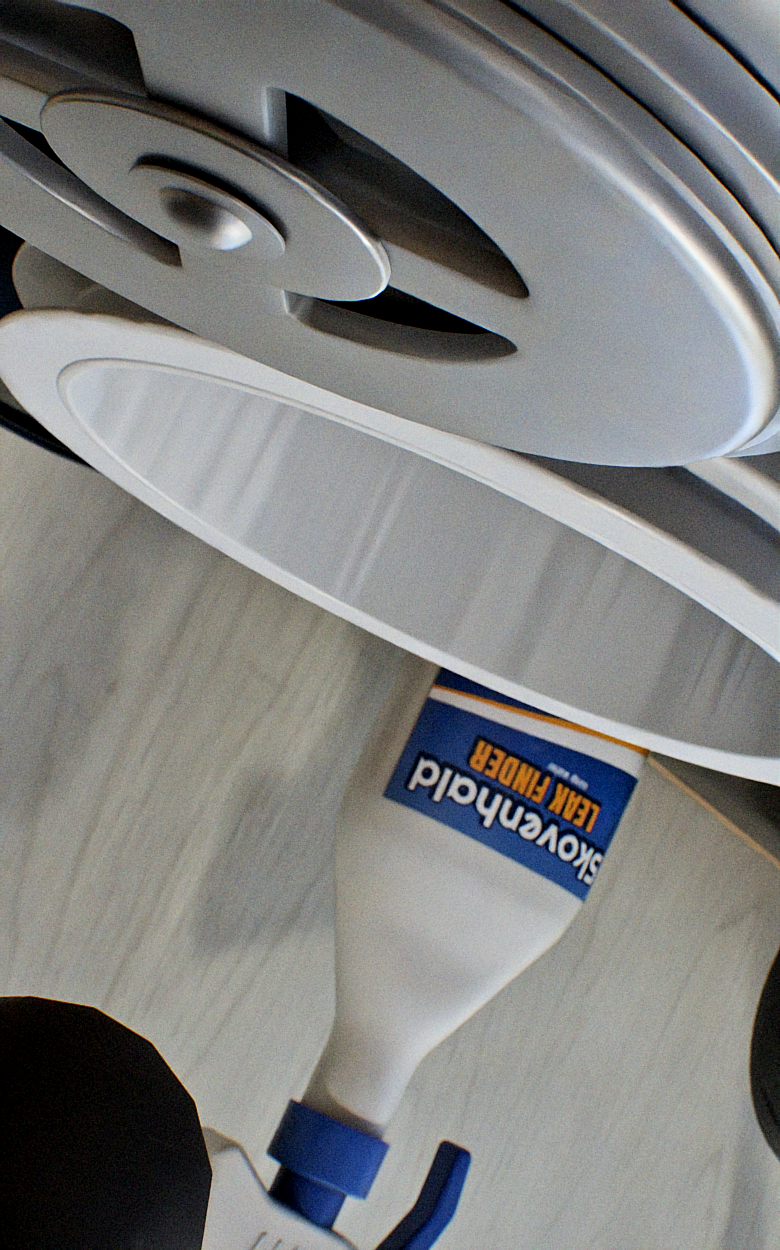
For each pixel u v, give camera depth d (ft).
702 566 0.716
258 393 0.755
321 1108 2.300
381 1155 2.309
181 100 0.345
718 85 0.296
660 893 3.213
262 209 0.367
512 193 0.323
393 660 2.668
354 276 0.378
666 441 0.396
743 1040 3.490
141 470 0.970
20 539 2.214
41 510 2.225
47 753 2.301
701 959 3.339
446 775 2.289
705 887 3.300
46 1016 0.410
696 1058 3.396
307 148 0.370
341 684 2.610
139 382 0.951
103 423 0.936
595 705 1.015
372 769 2.321
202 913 2.523
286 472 1.023
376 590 1.038
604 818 2.372
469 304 0.375
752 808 2.935
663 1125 3.370
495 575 1.043
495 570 1.043
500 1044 3.006
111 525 2.297
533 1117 3.105
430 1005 2.308
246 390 0.758
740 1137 3.558
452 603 1.041
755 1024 2.504
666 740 0.993
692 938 3.306
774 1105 2.370
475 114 0.303
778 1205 3.714
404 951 2.296
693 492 0.739
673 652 1.006
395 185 0.368
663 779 3.151
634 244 0.320
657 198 0.308
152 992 2.492
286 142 0.358
